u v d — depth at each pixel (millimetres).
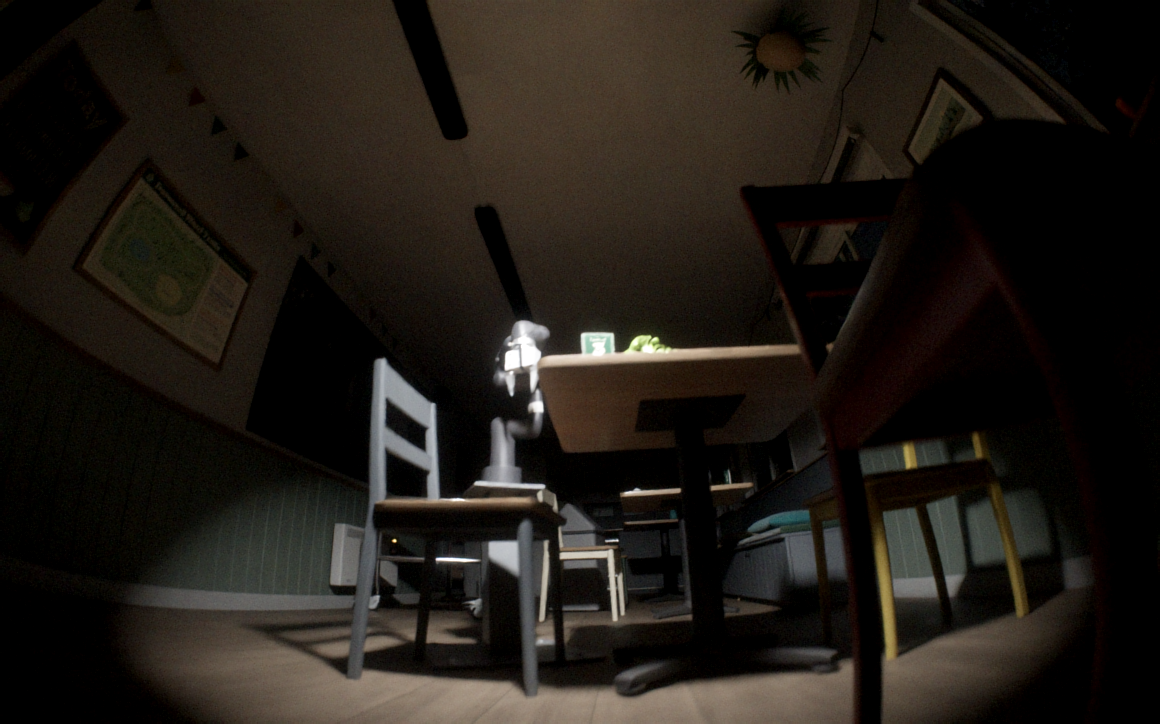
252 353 2212
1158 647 194
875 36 1398
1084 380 118
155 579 1371
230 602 1758
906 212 205
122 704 344
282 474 2358
